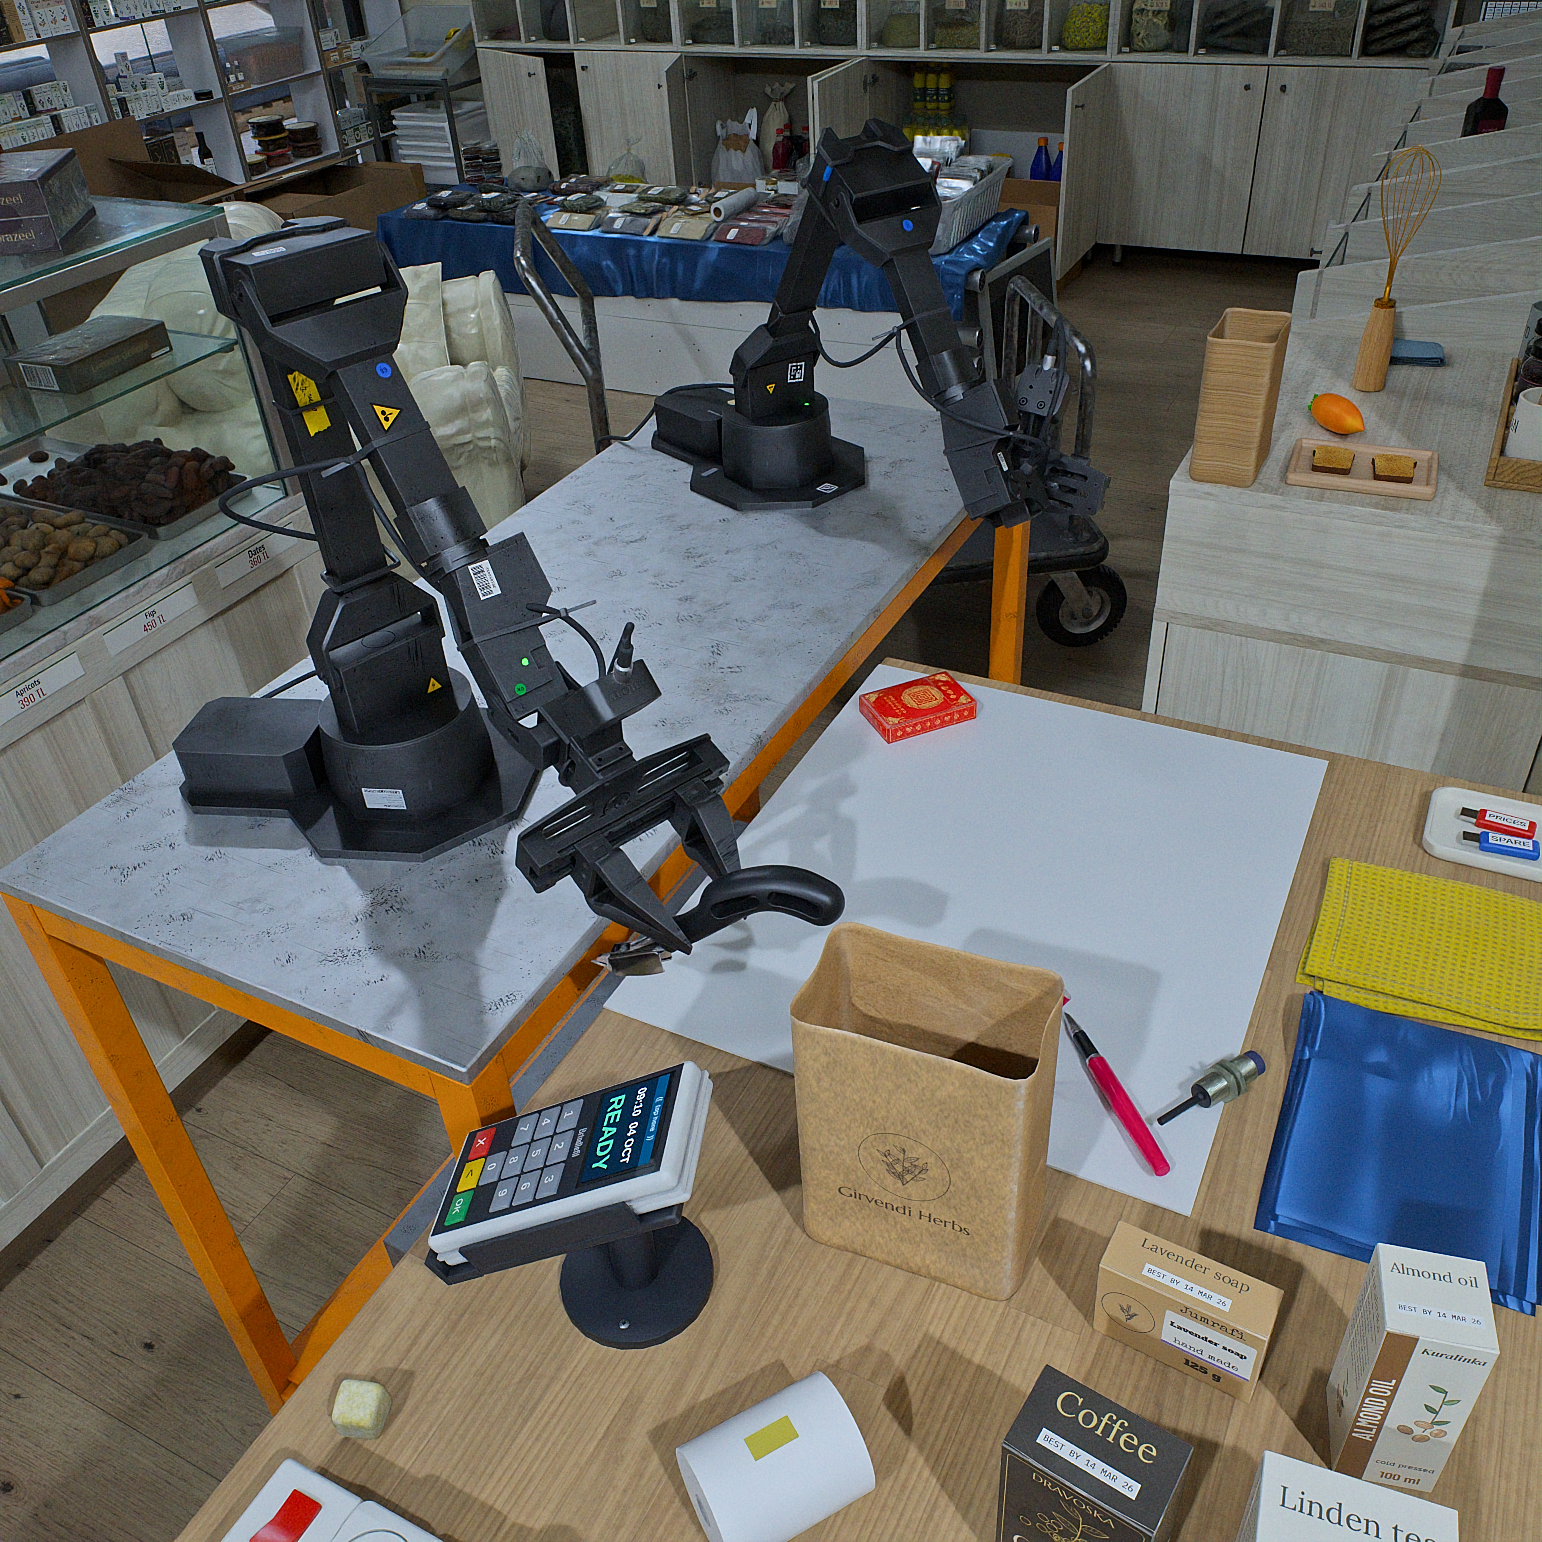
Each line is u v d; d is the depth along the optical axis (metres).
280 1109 2.106
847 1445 0.656
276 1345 1.483
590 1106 0.746
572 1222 0.695
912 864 1.077
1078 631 3.022
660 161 5.827
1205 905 1.020
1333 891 1.019
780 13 5.506
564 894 1.021
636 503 1.566
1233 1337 0.693
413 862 1.062
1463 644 1.556
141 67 8.143
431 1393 0.747
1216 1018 0.929
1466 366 1.840
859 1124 0.729
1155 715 1.229
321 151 6.091
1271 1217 0.802
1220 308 4.826
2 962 1.714
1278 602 1.631
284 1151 2.040
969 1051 0.774
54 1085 1.830
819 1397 0.670
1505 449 1.551
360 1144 2.042
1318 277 2.188
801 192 5.349
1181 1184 0.824
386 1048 0.920
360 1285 1.599
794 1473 0.646
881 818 1.127
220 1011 2.067
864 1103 0.717
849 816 1.131
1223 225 4.939
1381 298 1.741
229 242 0.869
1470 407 1.729
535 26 5.846
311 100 6.056
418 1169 1.999
